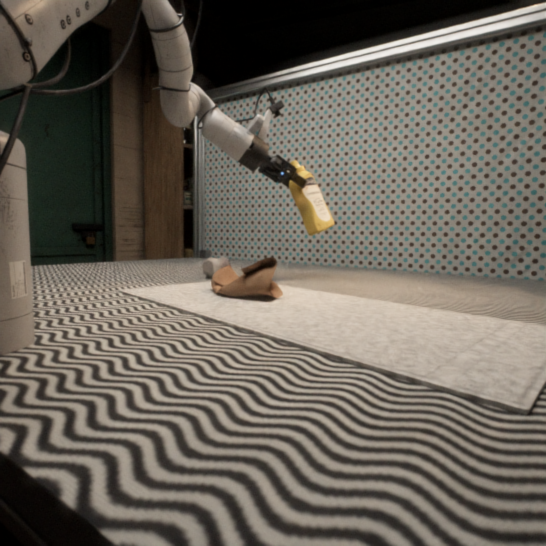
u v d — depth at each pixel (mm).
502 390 268
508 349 369
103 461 182
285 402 253
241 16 2420
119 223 2002
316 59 2967
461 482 172
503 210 1073
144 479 170
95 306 560
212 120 823
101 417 226
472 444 204
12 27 311
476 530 143
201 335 416
